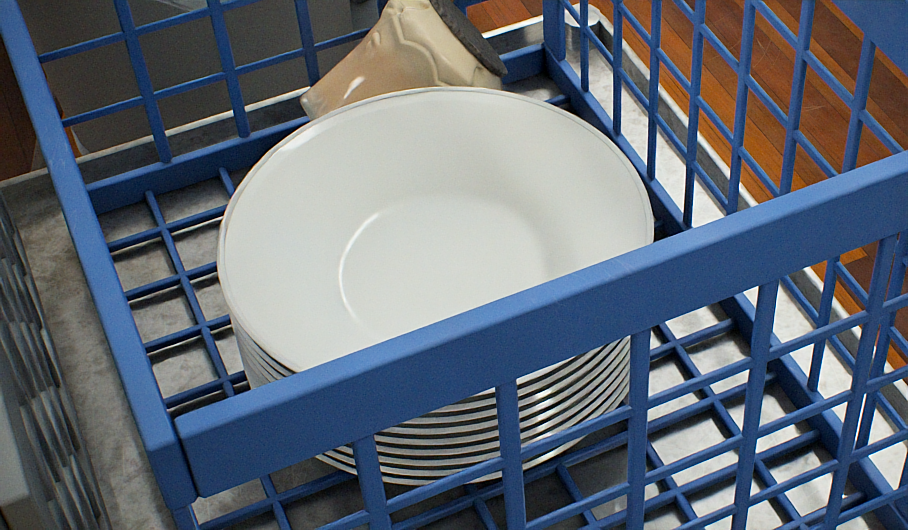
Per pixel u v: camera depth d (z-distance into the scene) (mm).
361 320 679
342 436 423
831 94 2180
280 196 706
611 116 887
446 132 740
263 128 878
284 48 1233
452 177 736
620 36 793
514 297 425
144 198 841
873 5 540
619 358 662
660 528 687
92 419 736
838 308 752
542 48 902
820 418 709
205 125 859
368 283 695
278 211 701
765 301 475
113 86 1204
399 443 633
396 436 635
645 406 485
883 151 2093
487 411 624
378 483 448
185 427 395
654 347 762
